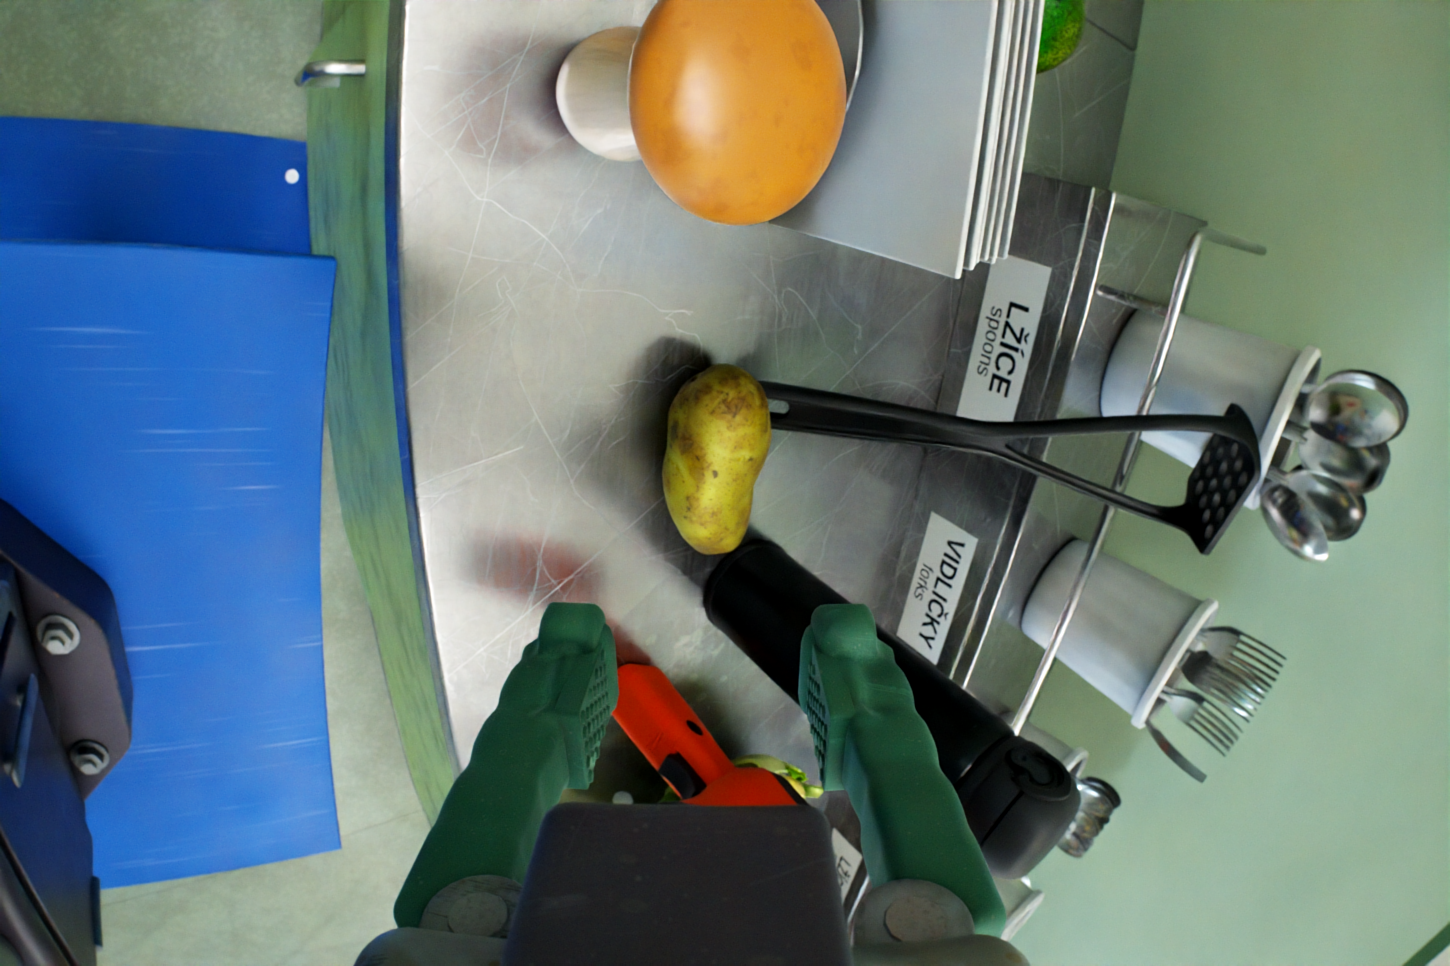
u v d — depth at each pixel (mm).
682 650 444
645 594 402
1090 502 529
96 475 302
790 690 381
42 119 571
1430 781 377
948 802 116
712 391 324
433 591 314
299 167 820
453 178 244
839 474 465
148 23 616
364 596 1169
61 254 251
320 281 347
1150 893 603
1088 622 485
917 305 442
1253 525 494
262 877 1239
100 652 297
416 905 91
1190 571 545
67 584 285
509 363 292
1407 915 383
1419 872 378
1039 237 407
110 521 315
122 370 294
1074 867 681
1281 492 350
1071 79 445
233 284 317
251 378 343
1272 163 426
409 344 261
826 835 68
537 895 58
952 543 511
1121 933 634
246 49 714
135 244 277
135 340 293
